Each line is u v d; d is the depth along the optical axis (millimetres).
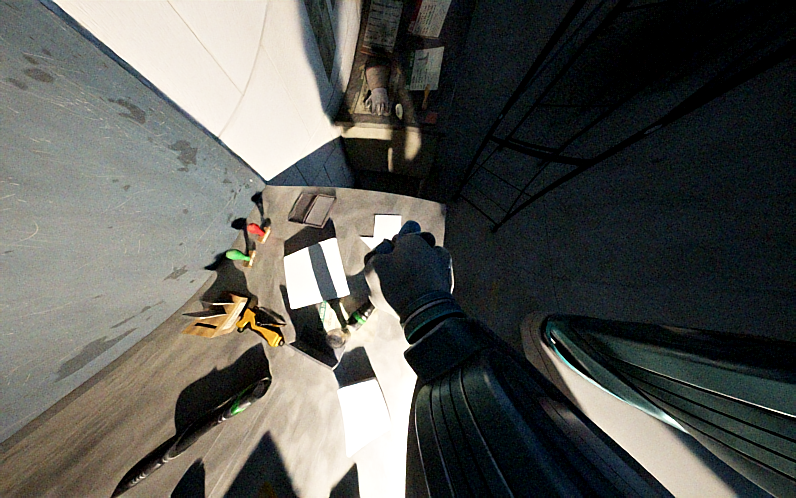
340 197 494
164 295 391
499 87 2027
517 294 1242
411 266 157
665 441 259
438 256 181
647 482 66
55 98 318
